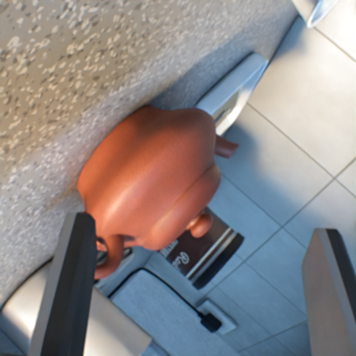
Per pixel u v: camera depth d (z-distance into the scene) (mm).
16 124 181
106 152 273
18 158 204
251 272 850
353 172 561
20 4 132
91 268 152
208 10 263
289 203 671
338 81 497
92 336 341
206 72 356
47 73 174
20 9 133
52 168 244
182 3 227
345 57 473
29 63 159
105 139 276
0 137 178
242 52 402
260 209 722
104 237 273
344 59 476
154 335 1472
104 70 212
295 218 683
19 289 346
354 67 474
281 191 667
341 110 518
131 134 272
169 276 1086
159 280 1080
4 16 130
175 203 271
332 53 481
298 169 619
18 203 239
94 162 276
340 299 132
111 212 260
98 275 258
